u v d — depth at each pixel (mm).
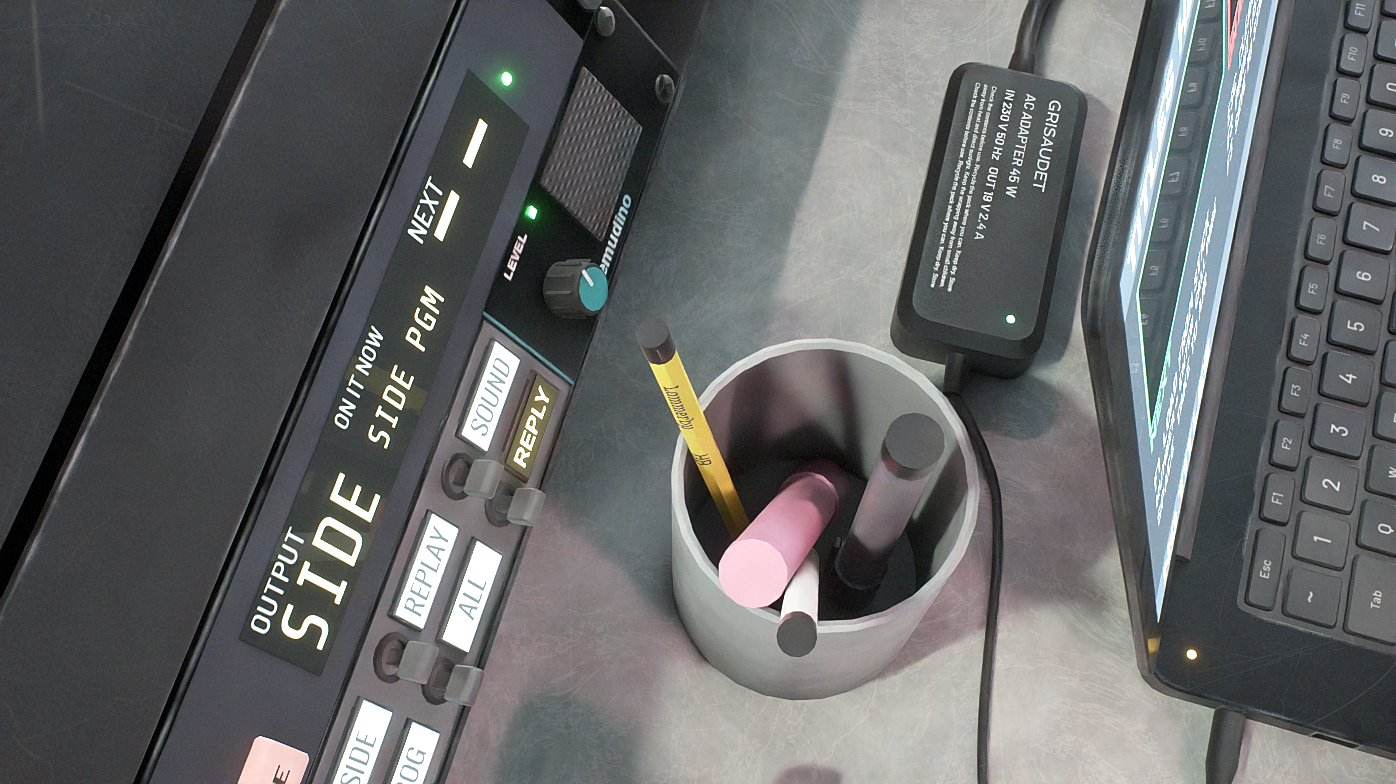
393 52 376
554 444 433
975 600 502
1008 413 525
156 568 327
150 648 326
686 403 382
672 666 494
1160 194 323
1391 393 515
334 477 364
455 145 393
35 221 306
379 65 372
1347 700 479
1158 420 384
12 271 303
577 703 489
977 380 529
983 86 538
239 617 344
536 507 407
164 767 330
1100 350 285
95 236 317
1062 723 489
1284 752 486
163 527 328
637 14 500
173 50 330
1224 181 455
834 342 424
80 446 312
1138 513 374
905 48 575
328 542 364
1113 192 281
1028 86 539
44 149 307
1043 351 533
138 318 322
